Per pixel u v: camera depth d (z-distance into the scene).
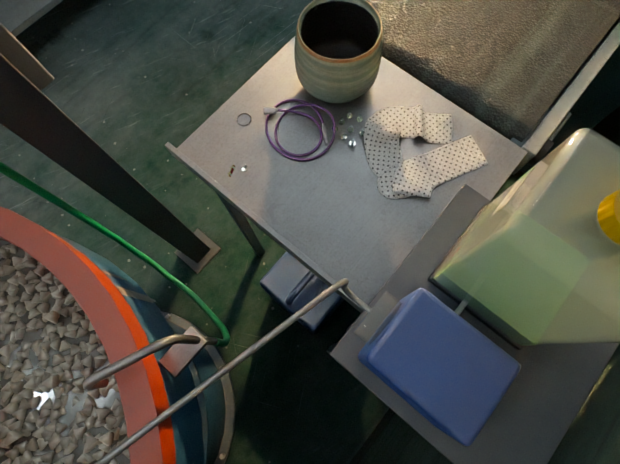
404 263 0.579
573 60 0.820
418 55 0.830
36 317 0.722
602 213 0.332
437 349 0.433
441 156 0.760
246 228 1.275
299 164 0.763
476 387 0.421
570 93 0.803
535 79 0.807
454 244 0.578
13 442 0.663
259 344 0.415
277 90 0.815
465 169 0.751
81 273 0.614
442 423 0.412
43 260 0.621
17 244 0.630
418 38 0.844
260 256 1.624
